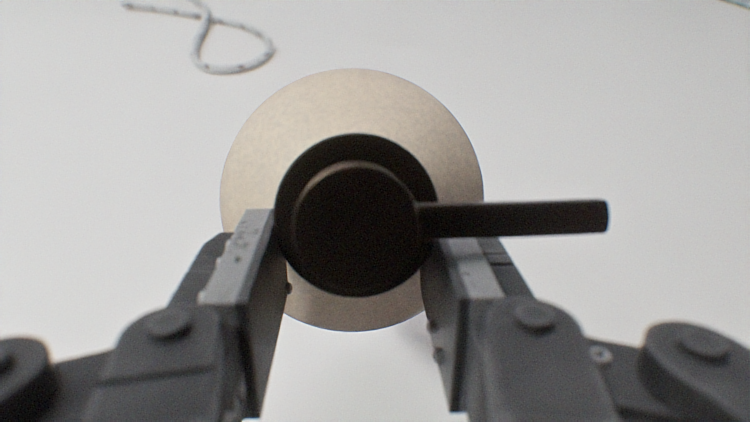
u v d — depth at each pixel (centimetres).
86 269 34.0
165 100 49.8
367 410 27.0
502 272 8.3
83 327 30.7
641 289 33.0
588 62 56.1
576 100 50.2
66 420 5.4
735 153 43.9
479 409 6.6
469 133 45.9
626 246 35.8
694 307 32.0
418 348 29.8
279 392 27.7
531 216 7.4
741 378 5.3
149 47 58.2
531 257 35.0
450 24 63.3
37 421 5.3
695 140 45.3
